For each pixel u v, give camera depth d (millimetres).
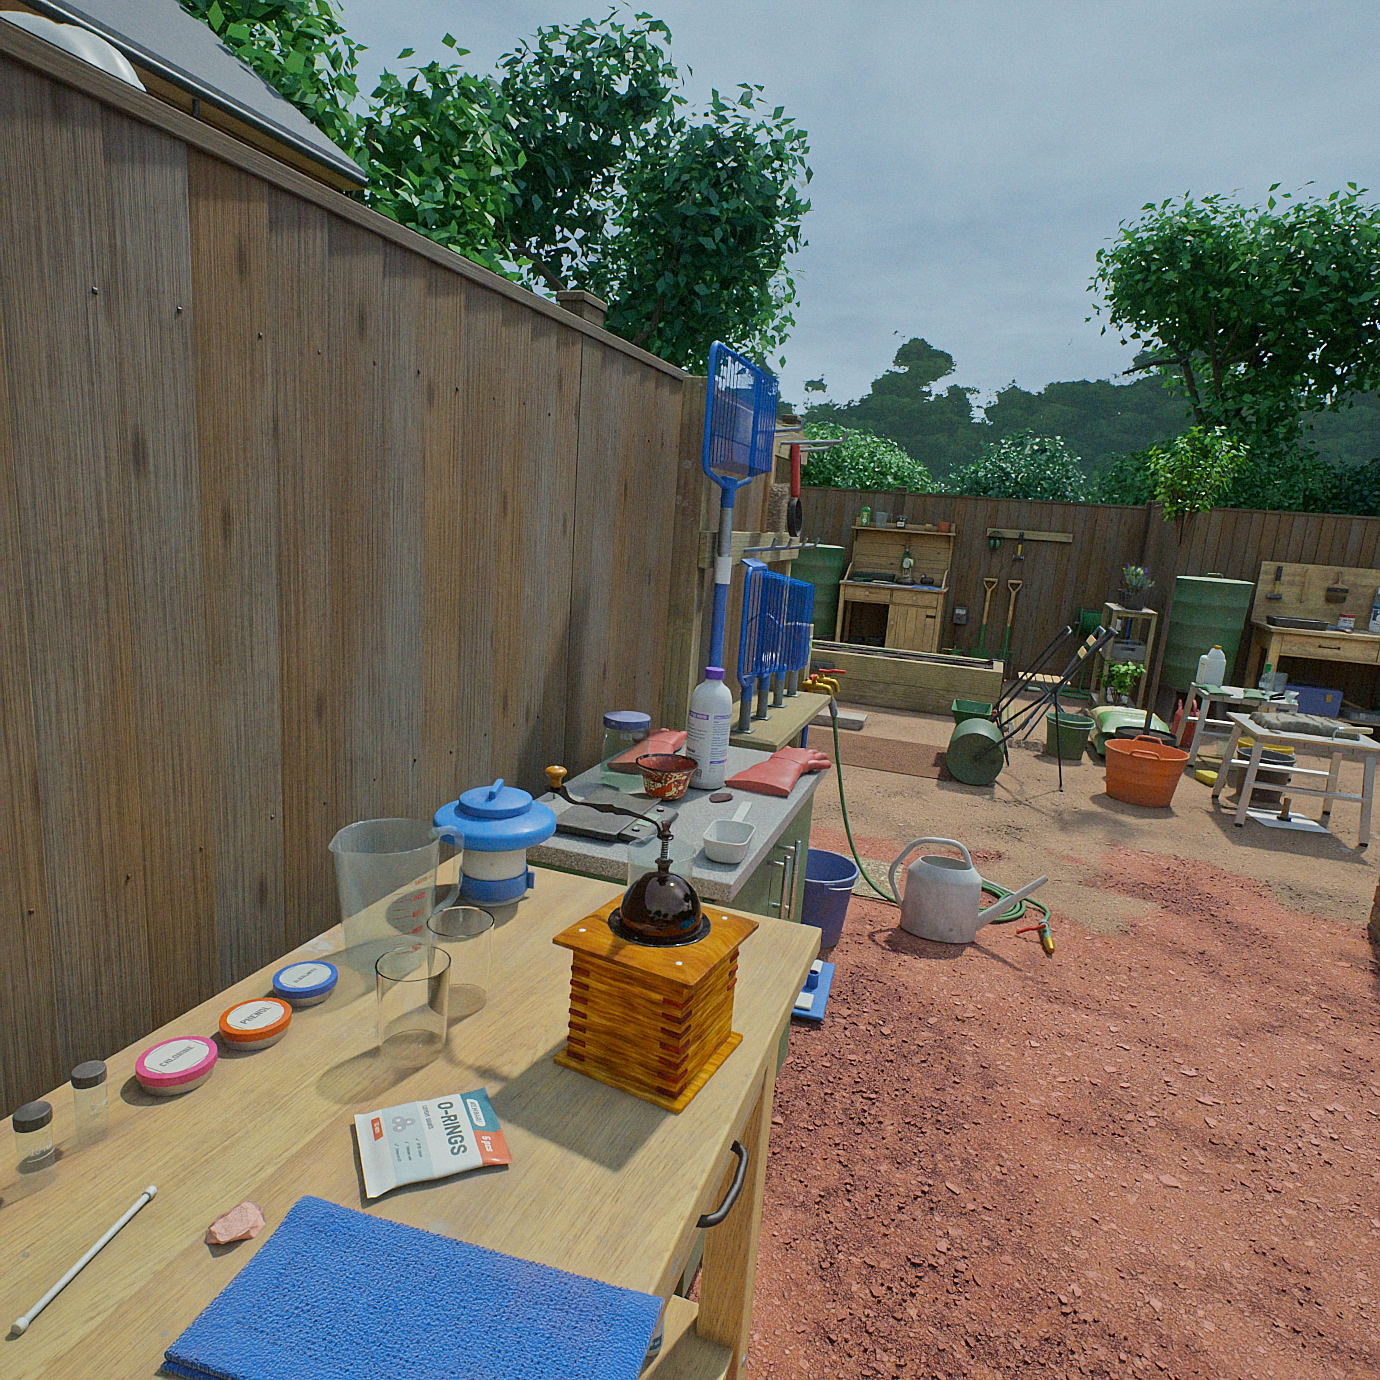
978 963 3036
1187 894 3782
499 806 1243
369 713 1347
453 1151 774
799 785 1894
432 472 1421
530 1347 603
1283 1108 2355
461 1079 890
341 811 1322
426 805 1528
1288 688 7131
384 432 1302
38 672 872
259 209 1039
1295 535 7458
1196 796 5287
